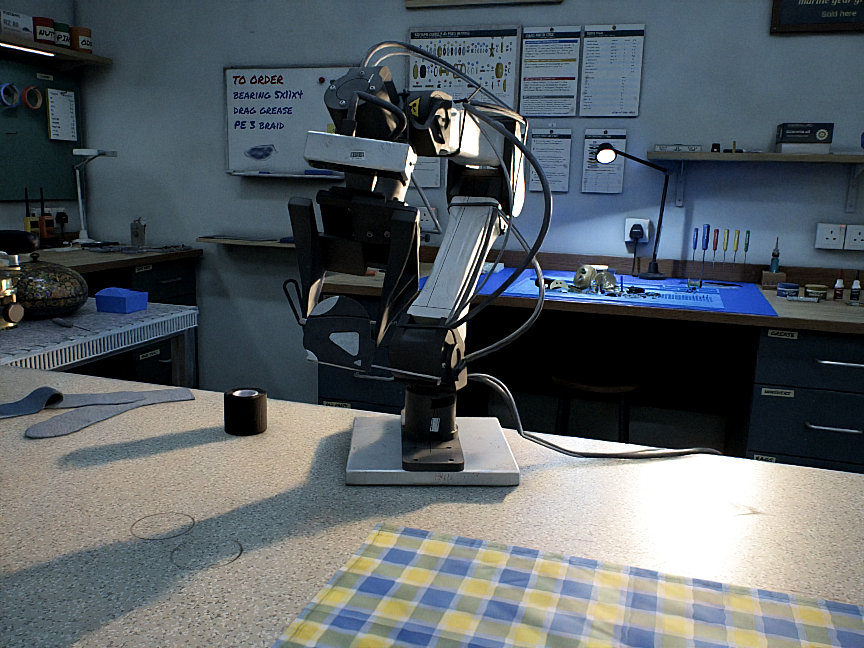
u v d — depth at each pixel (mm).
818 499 840
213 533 721
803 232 2654
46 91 3243
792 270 2666
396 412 2454
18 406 1075
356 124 655
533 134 2869
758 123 2638
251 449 943
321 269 722
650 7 2679
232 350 3460
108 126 3456
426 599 617
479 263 903
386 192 705
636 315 2138
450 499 813
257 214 3300
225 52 3213
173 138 3363
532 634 573
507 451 909
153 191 3442
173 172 3393
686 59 2673
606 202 2841
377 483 842
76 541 698
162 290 3183
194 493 810
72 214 3495
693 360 2818
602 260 2862
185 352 2234
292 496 809
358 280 2500
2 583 624
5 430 986
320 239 708
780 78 2593
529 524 759
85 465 877
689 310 2093
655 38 2692
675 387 2855
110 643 549
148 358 3133
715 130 2684
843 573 679
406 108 731
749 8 2585
